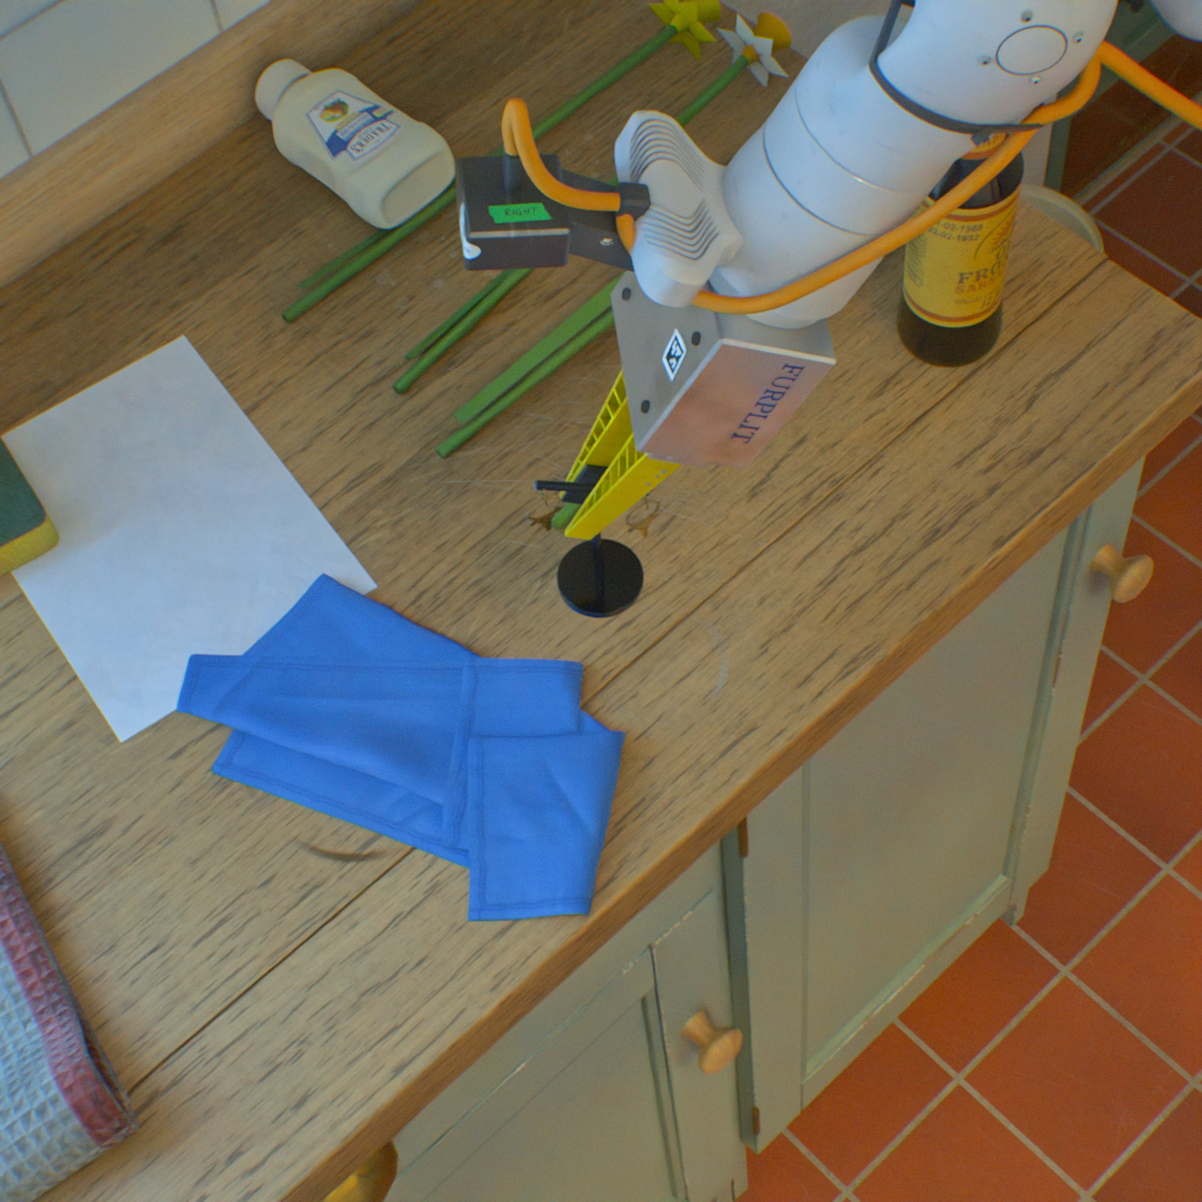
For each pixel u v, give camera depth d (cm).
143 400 127.8
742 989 146.5
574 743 110.2
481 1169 131.1
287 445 125.0
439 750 112.0
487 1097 121.8
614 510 100.5
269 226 134.9
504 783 109.7
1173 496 226.7
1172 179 251.5
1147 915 200.6
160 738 114.6
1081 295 126.0
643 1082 144.0
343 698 114.5
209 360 129.2
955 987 198.3
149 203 136.9
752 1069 158.8
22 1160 99.2
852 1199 188.4
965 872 171.2
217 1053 104.3
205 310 131.4
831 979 162.1
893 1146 190.7
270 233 134.6
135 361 129.6
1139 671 215.2
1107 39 229.7
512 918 106.7
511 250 82.5
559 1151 140.1
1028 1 70.6
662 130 85.2
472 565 119.1
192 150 138.5
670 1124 152.4
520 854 108.0
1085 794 208.1
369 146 131.7
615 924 109.0
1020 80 73.7
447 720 113.2
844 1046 174.3
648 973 128.3
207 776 113.0
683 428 90.6
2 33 123.7
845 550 117.4
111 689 116.5
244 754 113.4
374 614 116.9
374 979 105.7
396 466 123.4
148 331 130.9
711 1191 172.0
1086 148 242.7
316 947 106.9
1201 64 251.2
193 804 112.1
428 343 127.3
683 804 109.6
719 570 117.4
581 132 137.2
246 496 123.1
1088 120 238.5
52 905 109.6
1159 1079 191.9
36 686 117.1
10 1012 104.8
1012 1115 191.2
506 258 82.9
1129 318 124.7
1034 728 157.7
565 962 107.2
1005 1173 188.4
